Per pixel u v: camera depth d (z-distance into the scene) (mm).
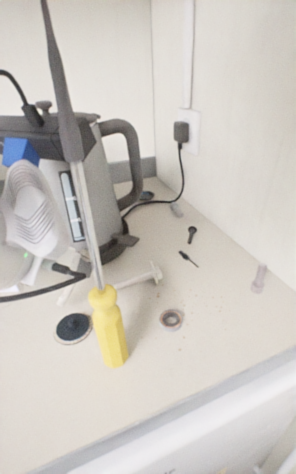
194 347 299
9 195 205
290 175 332
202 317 335
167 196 650
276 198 364
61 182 356
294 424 443
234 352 292
